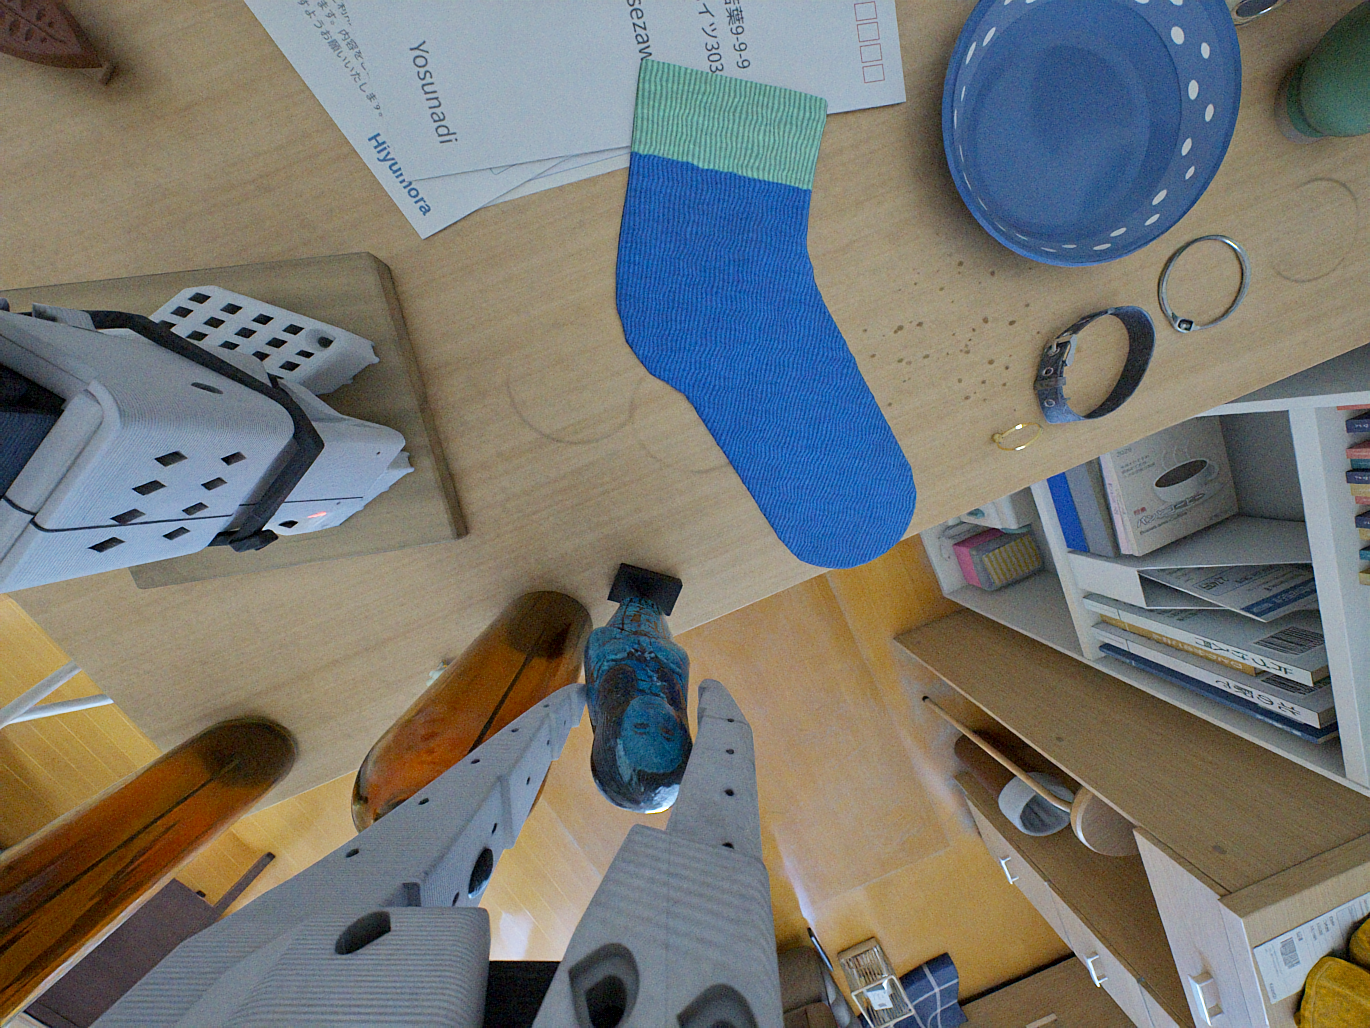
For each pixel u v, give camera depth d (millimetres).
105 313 70
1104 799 632
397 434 126
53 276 145
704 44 149
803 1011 1141
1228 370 196
